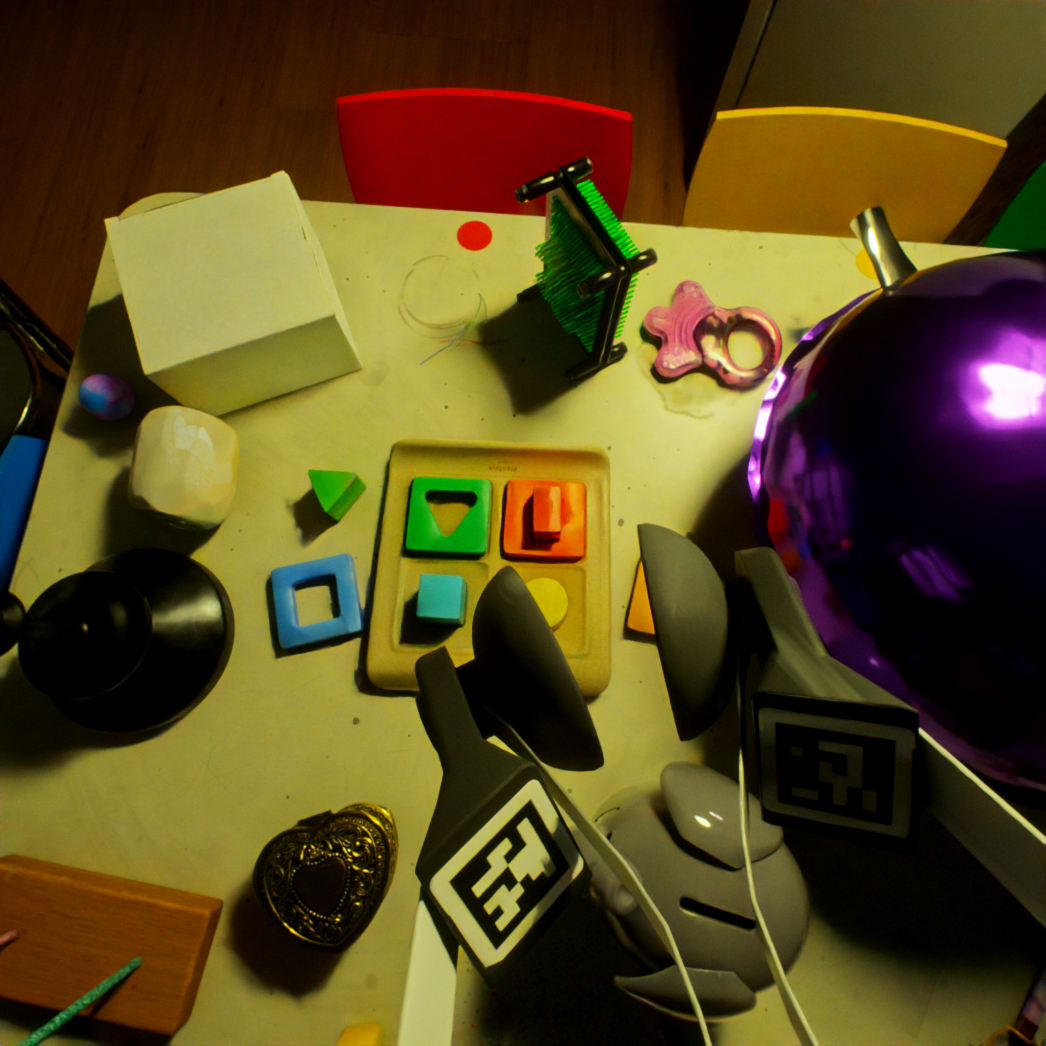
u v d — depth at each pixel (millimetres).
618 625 453
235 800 415
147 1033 381
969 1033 393
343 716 431
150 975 370
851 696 75
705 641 95
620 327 479
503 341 509
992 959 405
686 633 94
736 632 103
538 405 495
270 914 365
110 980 345
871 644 314
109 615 374
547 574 446
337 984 390
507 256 530
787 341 517
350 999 388
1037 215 680
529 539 444
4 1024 380
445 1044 69
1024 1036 383
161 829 410
